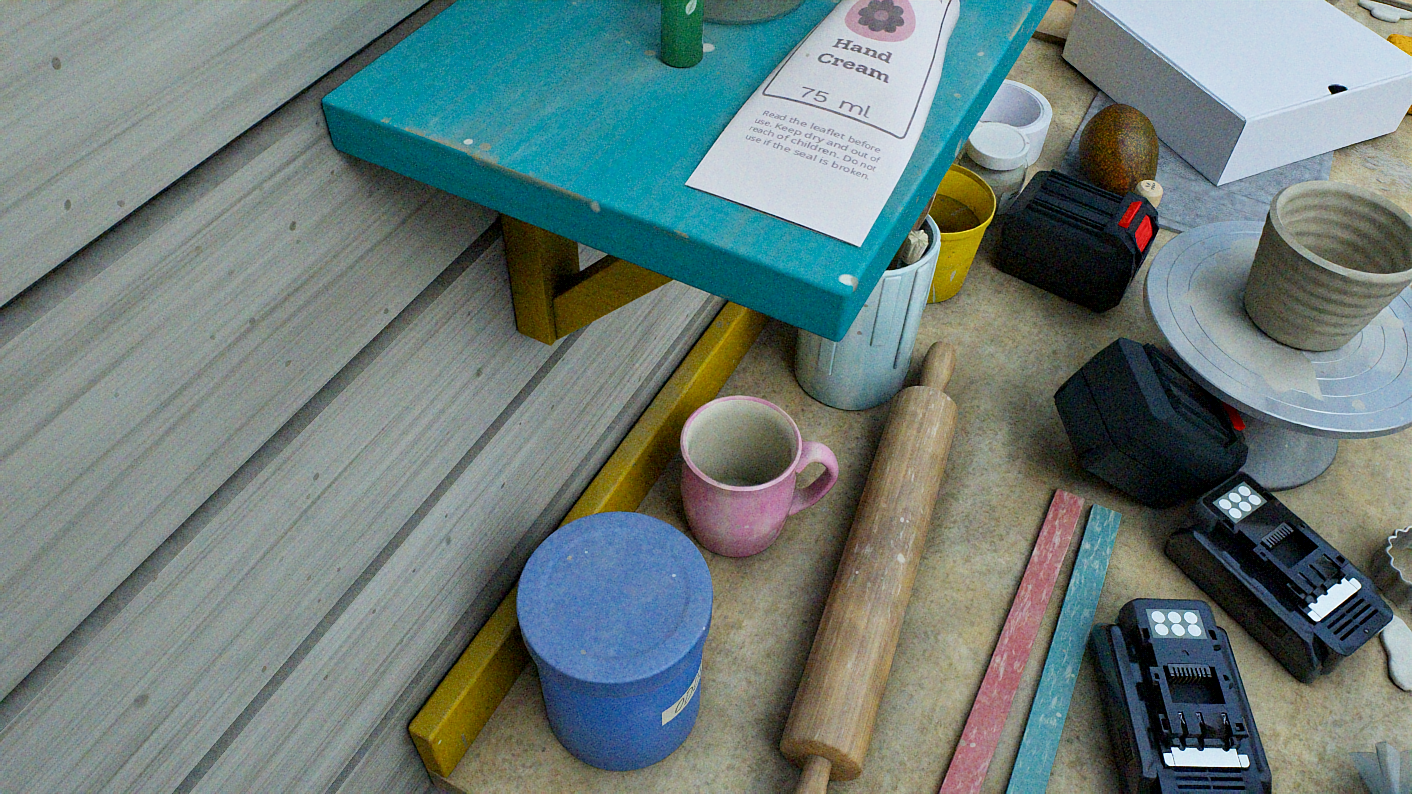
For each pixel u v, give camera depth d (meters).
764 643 0.715
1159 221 1.016
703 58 0.384
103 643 0.367
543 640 0.564
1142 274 0.971
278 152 0.356
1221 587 0.729
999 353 0.899
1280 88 1.034
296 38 0.344
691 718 0.657
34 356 0.300
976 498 0.799
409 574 0.550
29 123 0.272
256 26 0.328
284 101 0.350
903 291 0.757
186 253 0.337
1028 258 0.935
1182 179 1.061
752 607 0.733
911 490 0.740
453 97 0.364
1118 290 0.904
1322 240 0.766
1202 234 0.833
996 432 0.842
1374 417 0.711
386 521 0.510
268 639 0.457
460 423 0.539
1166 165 1.076
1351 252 0.758
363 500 0.485
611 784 0.649
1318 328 0.725
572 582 0.589
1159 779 0.621
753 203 0.328
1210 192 1.048
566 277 0.536
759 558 0.759
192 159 0.325
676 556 0.601
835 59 0.350
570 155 0.344
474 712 0.645
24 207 0.280
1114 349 0.749
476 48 0.385
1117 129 0.994
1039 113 1.065
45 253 0.291
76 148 0.287
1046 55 1.215
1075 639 0.716
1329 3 1.155
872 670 0.653
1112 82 1.142
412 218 0.438
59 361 0.308
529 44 0.387
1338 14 1.136
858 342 0.790
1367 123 1.092
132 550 0.364
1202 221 1.018
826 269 0.311
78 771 0.379
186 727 0.428
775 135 0.342
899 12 0.354
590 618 0.574
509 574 0.668
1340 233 0.757
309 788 0.539
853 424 0.843
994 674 0.698
